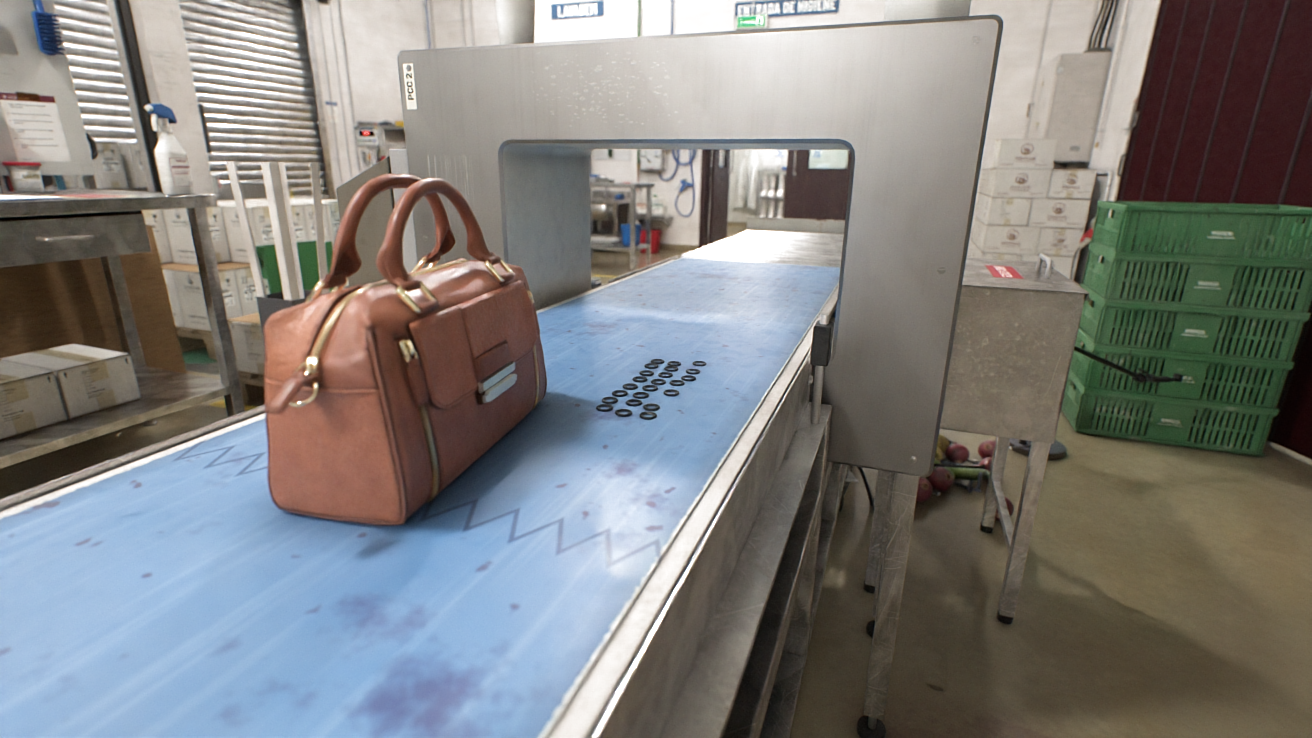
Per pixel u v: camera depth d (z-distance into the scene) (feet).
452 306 1.794
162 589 1.368
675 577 1.440
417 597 1.351
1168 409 8.103
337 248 1.649
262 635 1.239
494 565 1.461
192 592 1.360
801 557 2.712
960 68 2.782
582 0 24.760
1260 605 5.197
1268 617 5.059
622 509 1.706
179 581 1.395
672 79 3.229
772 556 1.992
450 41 27.216
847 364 3.304
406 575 1.422
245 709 1.072
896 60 2.859
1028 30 20.080
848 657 4.573
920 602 5.164
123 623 1.268
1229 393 8.264
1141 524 6.357
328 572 1.430
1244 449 7.933
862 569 5.577
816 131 3.055
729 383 2.711
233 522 1.623
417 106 3.798
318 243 7.537
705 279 5.210
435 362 1.663
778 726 3.131
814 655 4.587
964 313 4.427
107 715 1.059
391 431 1.535
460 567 1.453
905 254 3.063
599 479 1.867
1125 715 4.127
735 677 1.519
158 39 13.365
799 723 4.026
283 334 1.546
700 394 2.575
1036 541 6.038
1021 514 4.673
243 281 11.520
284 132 21.283
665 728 1.379
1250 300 8.135
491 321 1.958
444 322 1.722
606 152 26.053
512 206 3.857
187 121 14.070
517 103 3.565
